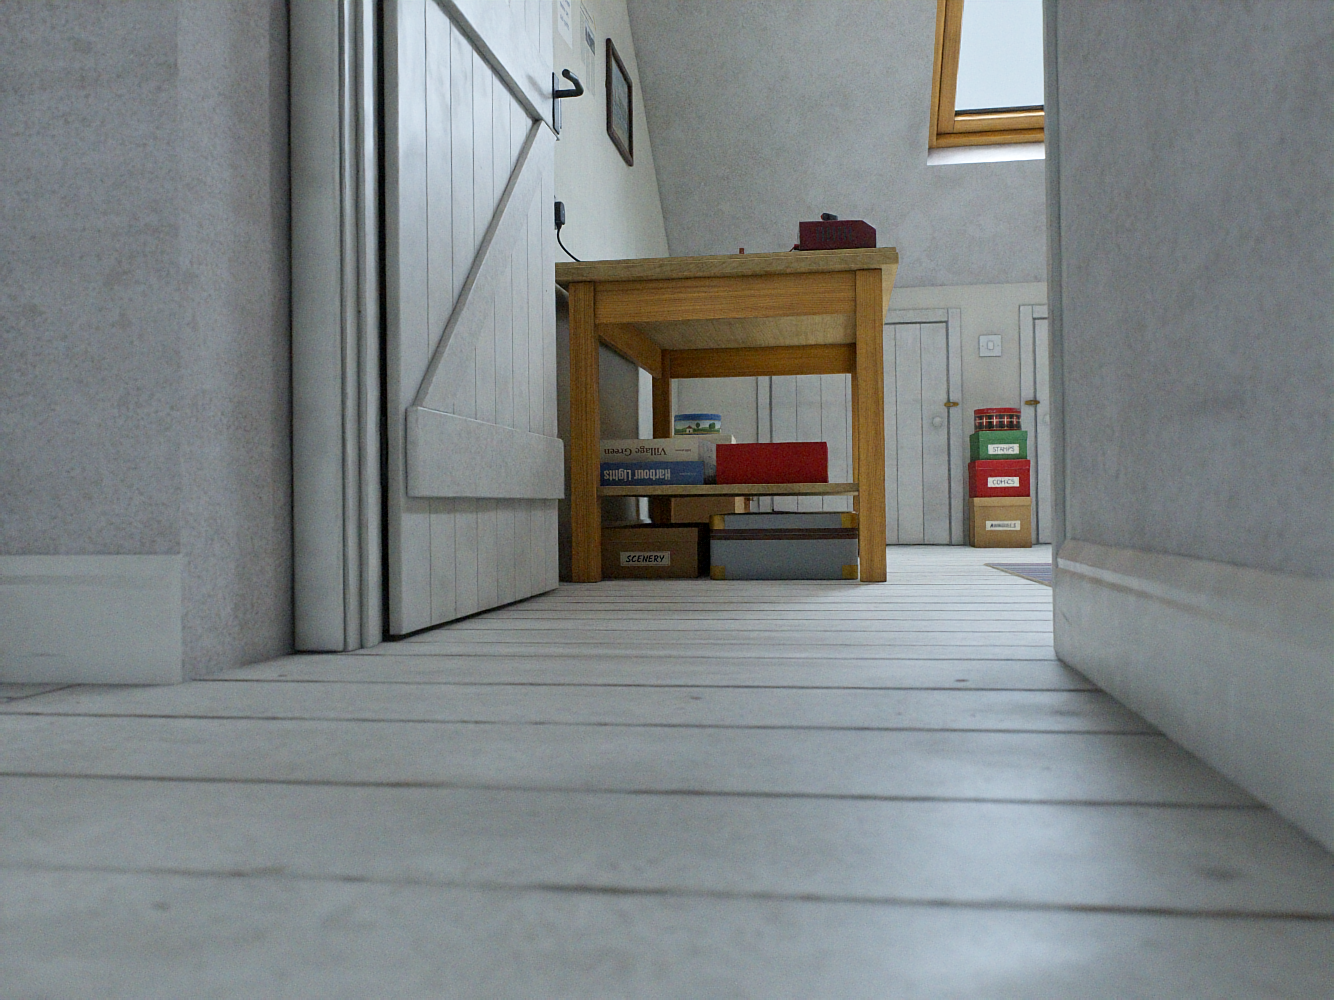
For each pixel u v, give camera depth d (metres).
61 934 0.471
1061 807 0.648
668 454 2.738
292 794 0.700
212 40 1.241
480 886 0.530
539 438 2.133
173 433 1.170
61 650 1.168
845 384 4.669
